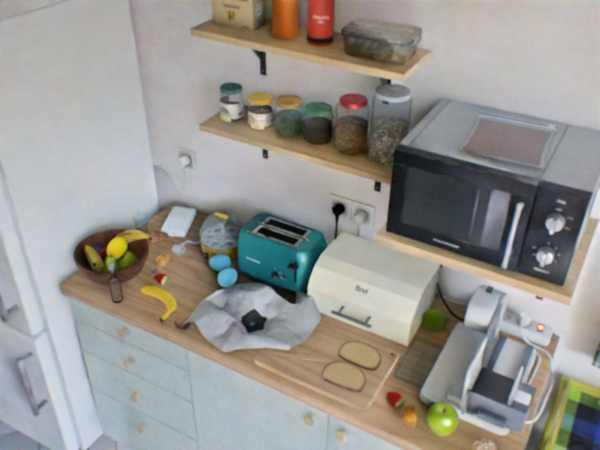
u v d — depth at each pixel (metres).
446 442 1.672
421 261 2.018
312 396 1.786
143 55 2.281
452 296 2.132
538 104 1.681
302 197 2.242
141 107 2.321
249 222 2.150
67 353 2.363
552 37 1.586
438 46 1.735
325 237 2.282
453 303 2.111
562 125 1.633
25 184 1.970
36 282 2.134
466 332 1.954
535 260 1.492
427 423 1.719
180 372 2.106
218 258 2.194
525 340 1.927
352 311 1.978
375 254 2.042
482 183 1.460
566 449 1.853
